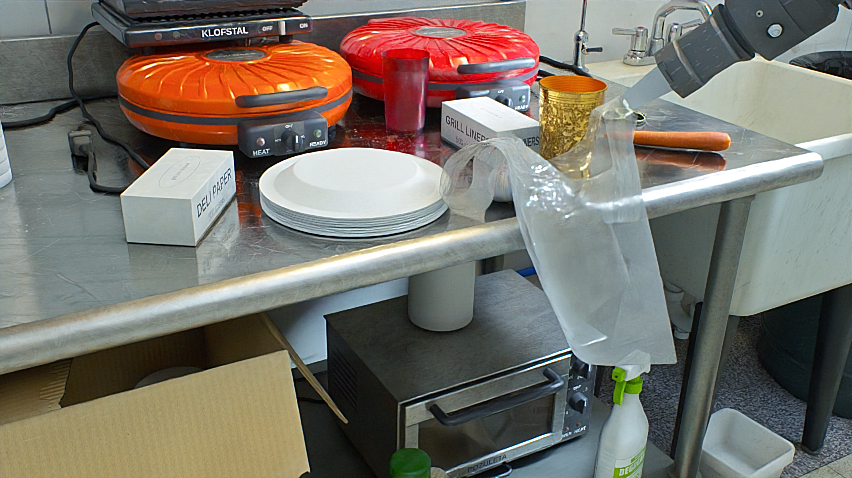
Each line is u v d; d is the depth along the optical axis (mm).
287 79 1150
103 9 1312
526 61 1278
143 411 844
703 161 1181
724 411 2000
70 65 1326
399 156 1057
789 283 1606
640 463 1414
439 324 1461
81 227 940
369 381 1390
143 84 1139
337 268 879
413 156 1107
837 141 1445
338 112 1215
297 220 943
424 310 1458
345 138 1237
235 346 1114
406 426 1308
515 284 1639
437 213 980
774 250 1527
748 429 1974
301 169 1008
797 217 1513
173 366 1270
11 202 997
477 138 1150
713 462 1852
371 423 1419
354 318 1510
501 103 1282
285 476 912
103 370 1217
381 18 1600
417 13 1633
